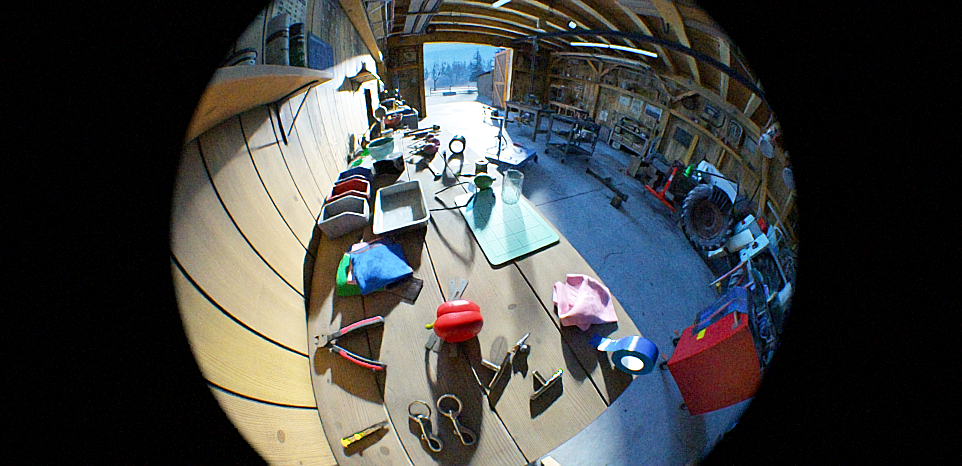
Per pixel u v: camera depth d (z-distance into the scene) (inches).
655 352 6.91
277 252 9.11
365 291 13.07
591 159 134.34
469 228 20.04
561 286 14.64
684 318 37.23
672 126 110.47
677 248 64.00
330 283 13.85
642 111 139.80
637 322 40.93
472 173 29.01
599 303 13.65
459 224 20.43
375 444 4.94
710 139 67.64
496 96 306.28
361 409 6.81
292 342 7.33
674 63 52.48
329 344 9.49
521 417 7.84
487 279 15.73
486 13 90.16
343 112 30.72
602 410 7.20
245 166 4.71
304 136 14.65
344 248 17.10
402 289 14.38
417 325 12.44
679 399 16.17
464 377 9.97
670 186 109.57
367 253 15.46
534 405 8.44
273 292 7.34
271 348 4.70
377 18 35.60
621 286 50.92
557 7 58.34
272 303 6.81
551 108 283.55
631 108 152.35
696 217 61.91
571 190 91.90
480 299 14.37
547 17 84.07
